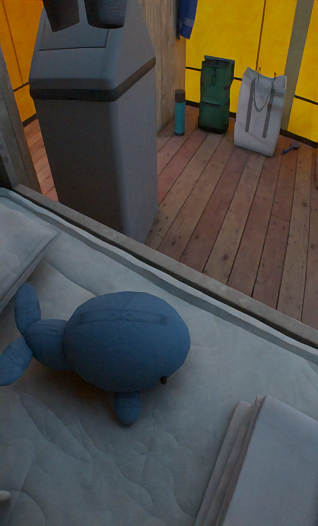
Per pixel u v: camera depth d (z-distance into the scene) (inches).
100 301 14.03
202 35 70.39
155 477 12.52
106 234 24.86
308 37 56.78
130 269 21.05
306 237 48.82
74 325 13.54
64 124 30.36
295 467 10.32
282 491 9.83
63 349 14.11
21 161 34.84
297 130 71.68
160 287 20.26
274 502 9.60
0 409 14.16
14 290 17.51
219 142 70.61
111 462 12.92
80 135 30.64
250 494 9.83
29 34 71.41
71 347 13.36
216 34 68.34
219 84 65.07
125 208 36.14
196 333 17.76
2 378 12.31
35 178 41.41
